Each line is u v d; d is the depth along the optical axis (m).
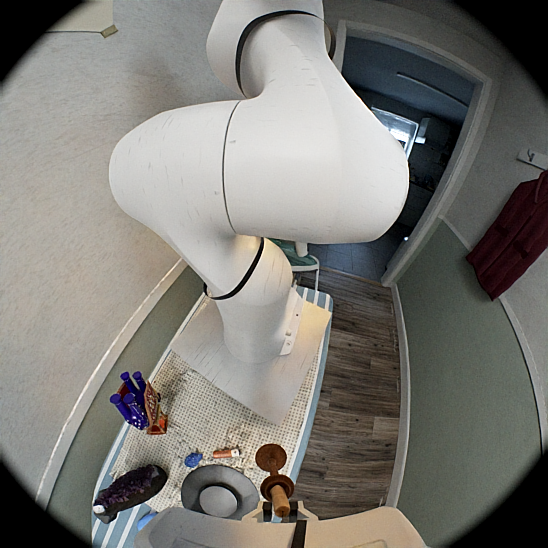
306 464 0.623
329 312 0.412
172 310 0.417
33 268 0.091
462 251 0.707
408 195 2.374
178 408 0.248
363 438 0.707
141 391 0.190
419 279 1.158
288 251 0.578
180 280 0.426
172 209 0.096
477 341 0.462
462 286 0.670
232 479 0.165
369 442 0.680
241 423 0.245
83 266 0.167
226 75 0.088
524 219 0.234
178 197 0.089
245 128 0.068
